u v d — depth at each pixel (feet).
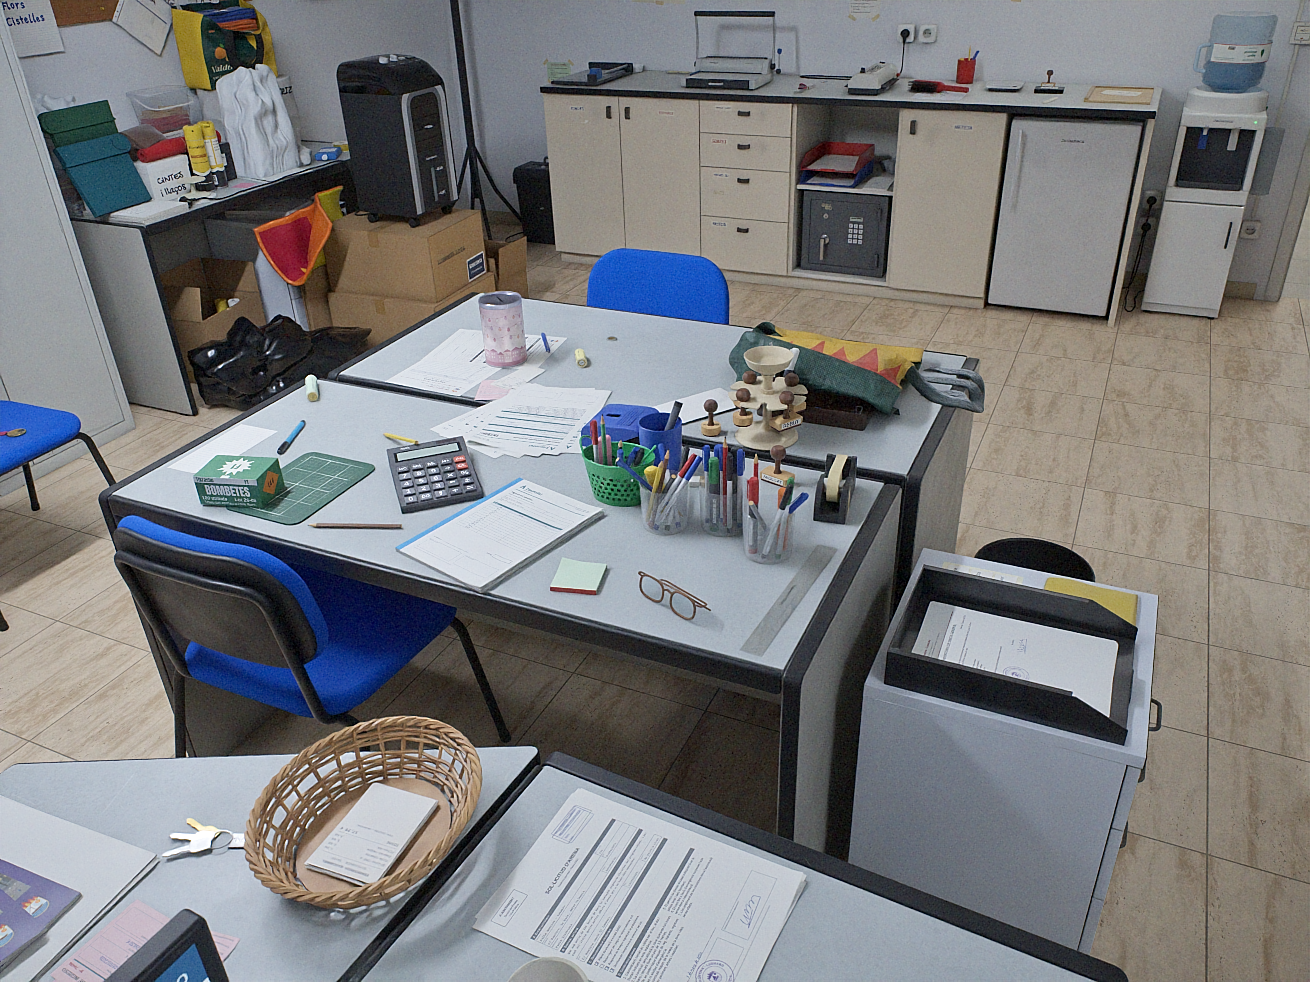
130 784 4.263
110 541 10.574
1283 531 10.006
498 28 18.625
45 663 8.873
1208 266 14.477
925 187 14.881
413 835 3.943
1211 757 7.473
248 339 12.876
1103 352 13.943
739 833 3.934
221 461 6.295
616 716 8.058
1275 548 9.759
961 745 5.153
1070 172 14.027
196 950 2.119
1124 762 4.795
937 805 5.407
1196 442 11.638
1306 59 13.877
